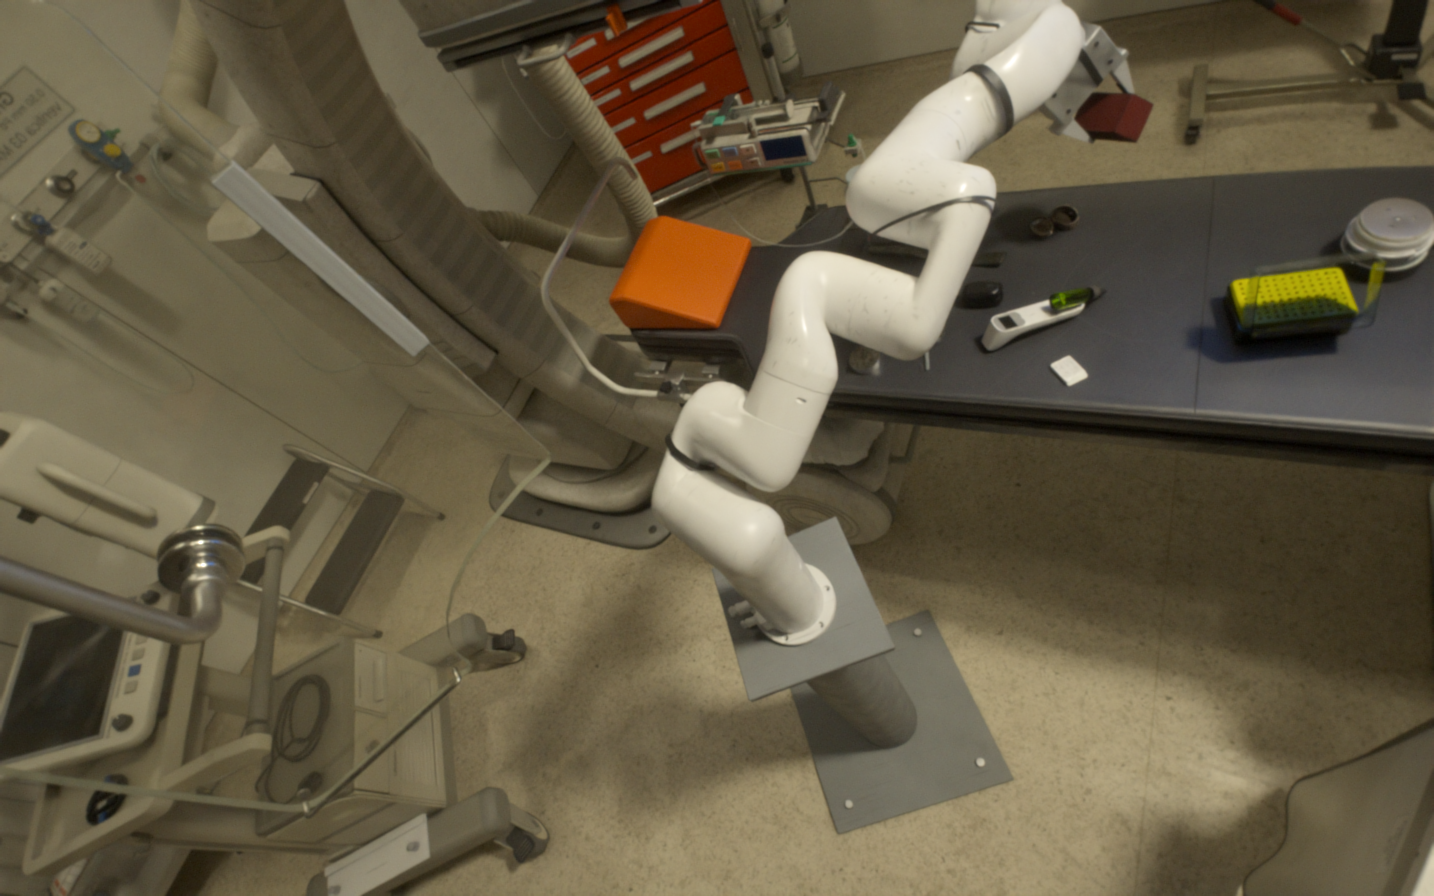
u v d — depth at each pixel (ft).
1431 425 2.460
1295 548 4.826
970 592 5.579
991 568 5.610
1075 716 4.848
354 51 4.097
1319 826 3.437
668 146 8.811
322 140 4.165
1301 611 4.625
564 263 10.753
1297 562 4.778
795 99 3.970
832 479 4.989
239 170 1.539
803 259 2.332
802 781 5.360
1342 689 4.321
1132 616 5.024
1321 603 4.600
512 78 11.047
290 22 3.544
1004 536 5.702
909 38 9.259
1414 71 5.831
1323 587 4.641
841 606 3.091
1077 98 2.860
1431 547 4.489
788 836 5.201
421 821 5.462
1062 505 5.641
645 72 8.122
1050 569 5.422
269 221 1.627
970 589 5.592
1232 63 7.304
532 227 6.206
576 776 6.165
